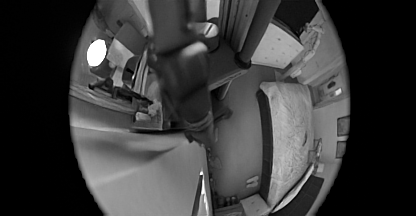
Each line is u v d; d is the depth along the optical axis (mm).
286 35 579
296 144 537
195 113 114
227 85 653
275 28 569
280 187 441
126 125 374
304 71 1078
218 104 1040
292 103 674
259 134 1178
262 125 1103
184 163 214
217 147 1150
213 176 1038
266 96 1000
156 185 69
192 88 99
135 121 424
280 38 692
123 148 81
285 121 642
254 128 1203
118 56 221
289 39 620
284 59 1113
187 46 84
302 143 513
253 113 1258
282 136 646
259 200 660
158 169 90
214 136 171
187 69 80
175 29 63
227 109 197
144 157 82
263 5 78
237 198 816
